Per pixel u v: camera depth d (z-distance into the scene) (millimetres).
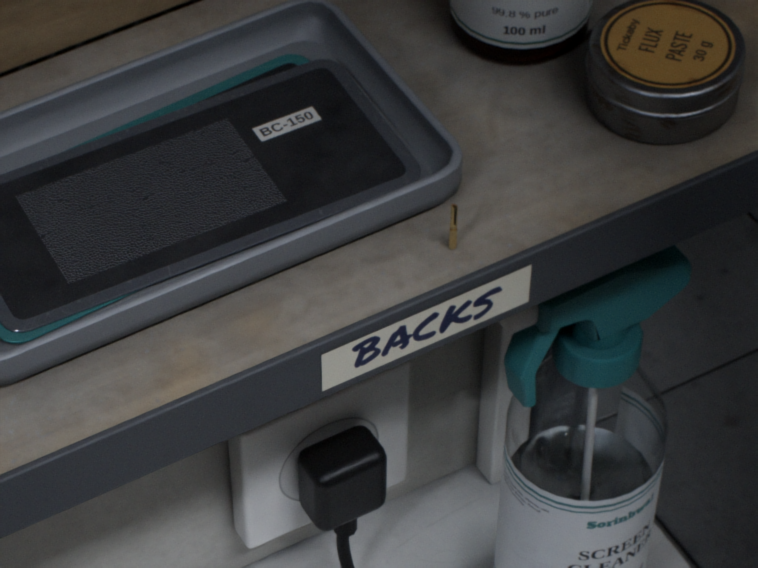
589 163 717
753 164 711
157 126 732
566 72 745
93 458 659
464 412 1039
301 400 687
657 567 1033
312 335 679
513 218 704
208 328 684
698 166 713
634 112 711
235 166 718
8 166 729
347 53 748
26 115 730
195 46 744
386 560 1045
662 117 709
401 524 1058
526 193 711
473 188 714
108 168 721
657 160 716
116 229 704
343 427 972
